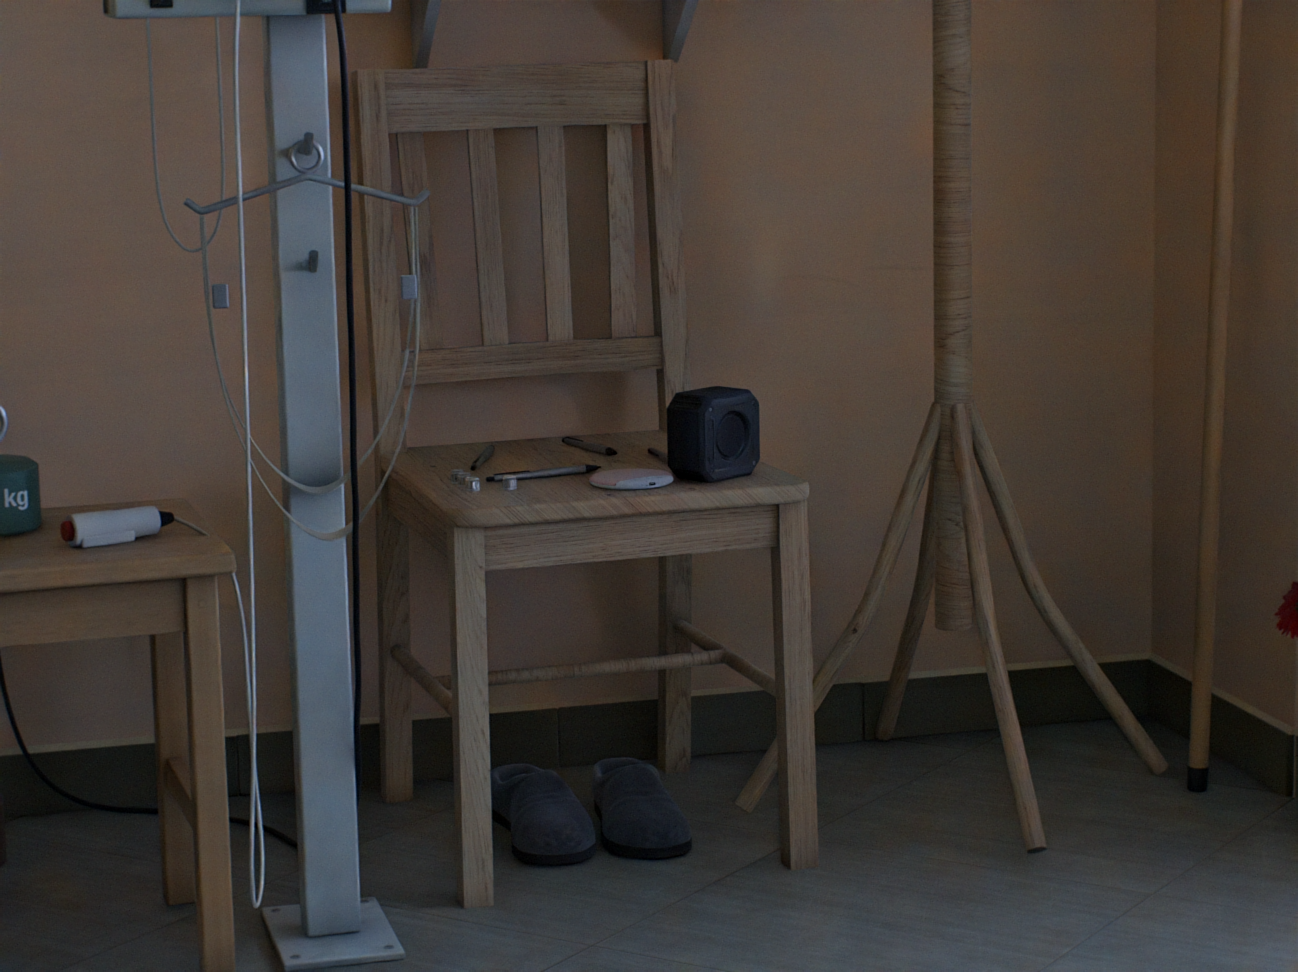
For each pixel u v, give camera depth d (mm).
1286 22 3601
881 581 3667
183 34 3659
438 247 3780
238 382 3745
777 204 3881
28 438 3692
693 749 3963
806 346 3922
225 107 3685
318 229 3111
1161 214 3991
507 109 3715
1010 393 4004
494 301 3721
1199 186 3869
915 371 3965
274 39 3068
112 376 3705
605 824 3573
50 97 3632
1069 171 3973
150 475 3736
